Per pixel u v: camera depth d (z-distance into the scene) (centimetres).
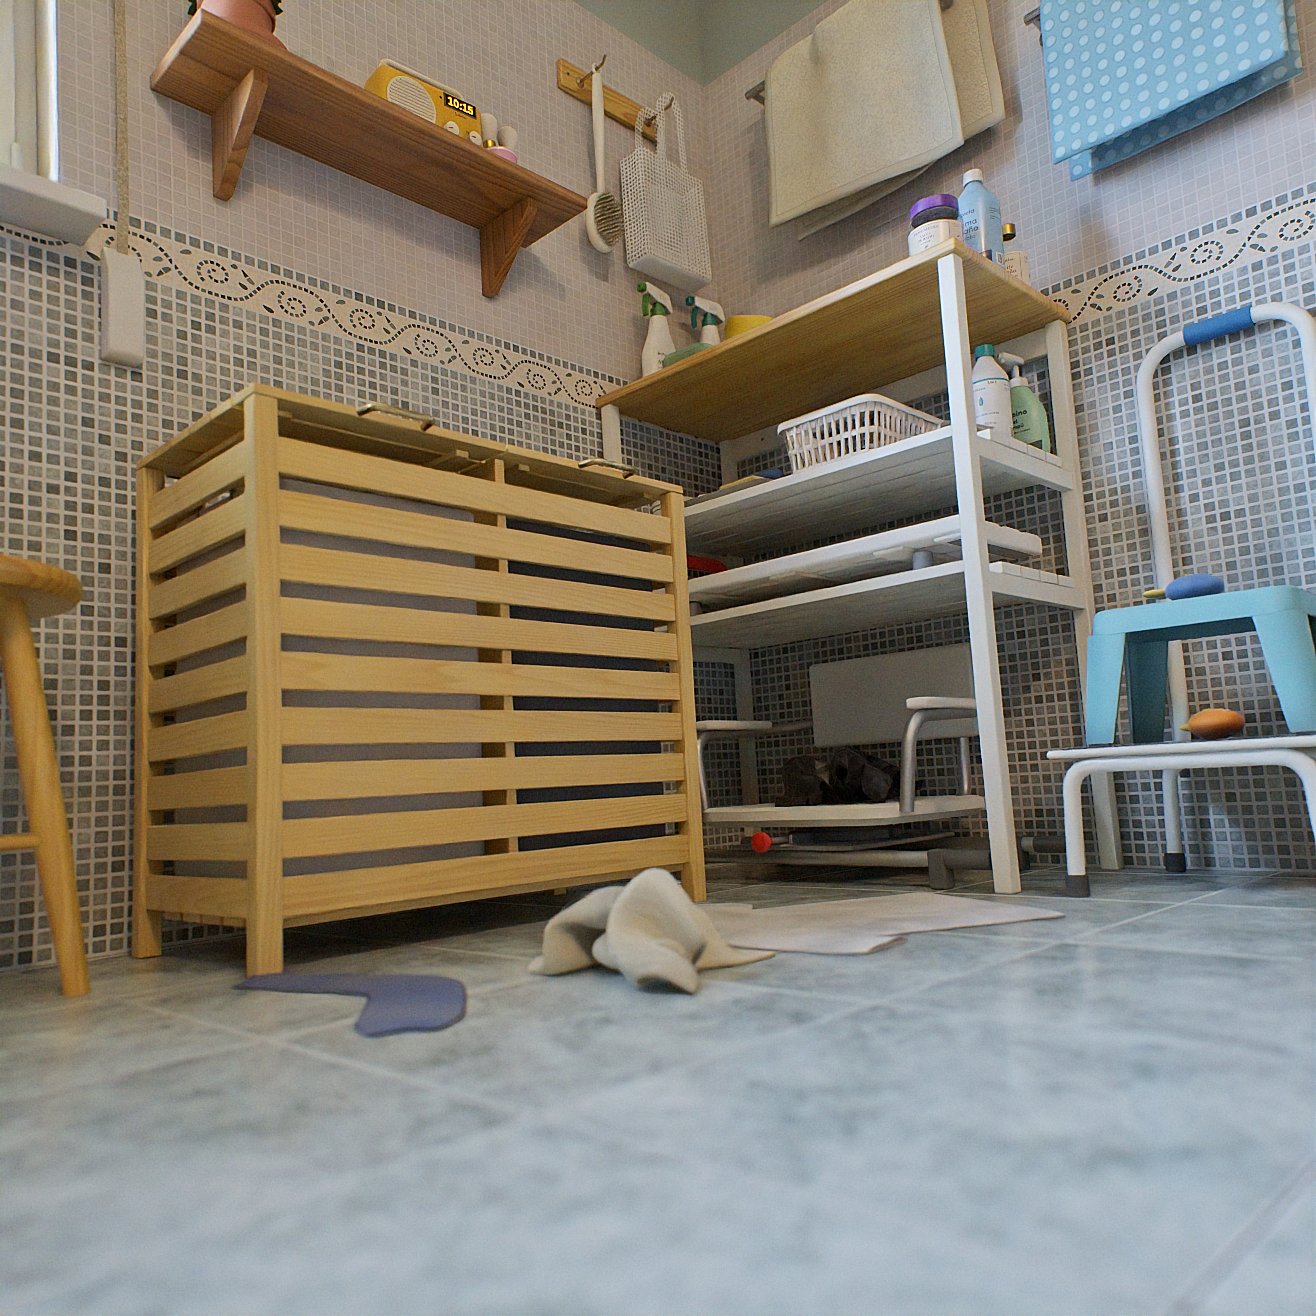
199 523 128.2
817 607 182.4
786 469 232.7
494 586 138.7
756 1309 36.5
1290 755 124.7
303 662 118.3
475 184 185.4
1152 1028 71.4
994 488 190.7
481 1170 51.1
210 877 122.6
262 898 111.2
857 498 192.0
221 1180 52.3
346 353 176.3
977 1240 40.9
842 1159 49.9
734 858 186.3
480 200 190.4
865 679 208.7
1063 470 180.6
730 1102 59.5
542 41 218.8
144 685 137.3
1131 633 161.5
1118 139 180.5
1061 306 185.5
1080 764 141.8
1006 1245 40.4
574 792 147.9
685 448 235.1
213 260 161.9
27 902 133.9
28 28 156.0
